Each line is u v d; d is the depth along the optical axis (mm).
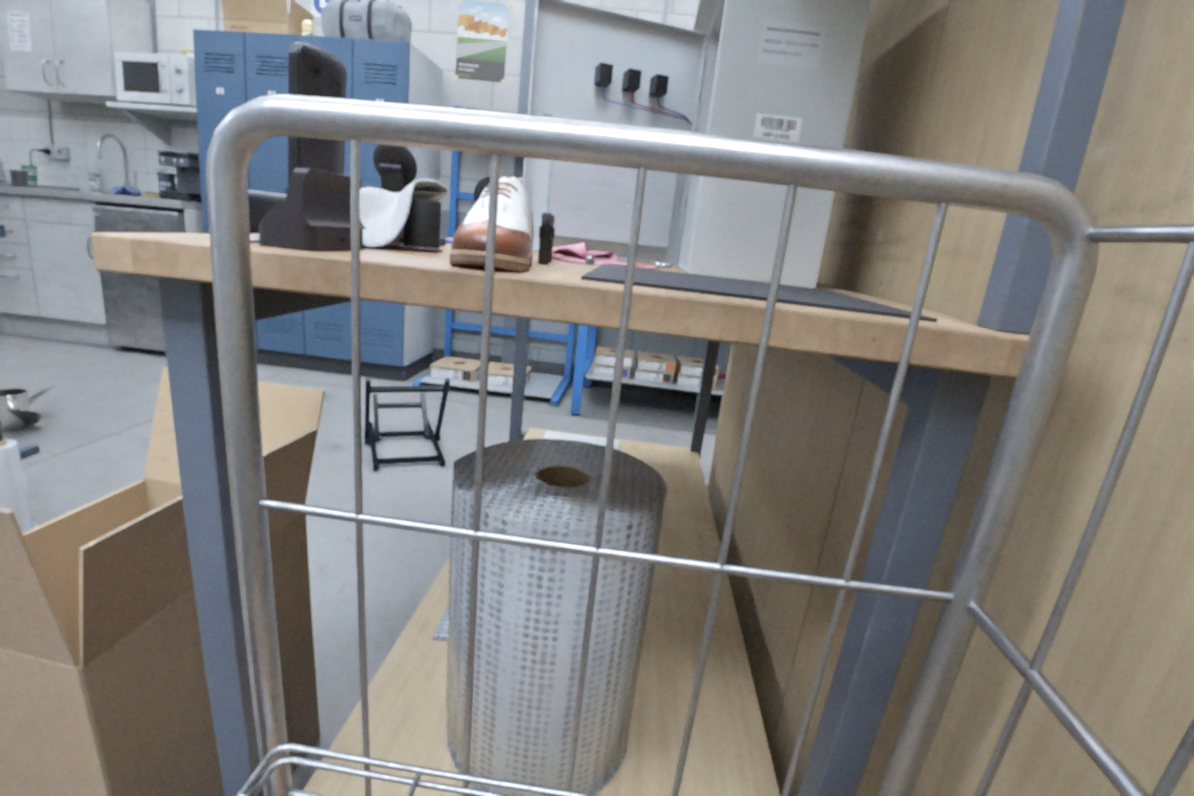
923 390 465
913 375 500
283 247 452
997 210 329
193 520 533
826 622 828
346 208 497
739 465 385
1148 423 347
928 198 327
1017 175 316
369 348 3279
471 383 3286
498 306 423
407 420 2733
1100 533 374
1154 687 318
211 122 2996
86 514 829
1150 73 370
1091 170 418
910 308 591
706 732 840
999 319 430
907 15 791
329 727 1055
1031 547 437
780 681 996
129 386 2760
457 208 3494
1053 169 397
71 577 815
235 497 414
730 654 1013
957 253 598
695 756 797
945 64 666
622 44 954
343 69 470
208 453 511
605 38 945
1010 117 528
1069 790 366
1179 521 318
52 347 3267
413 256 519
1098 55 375
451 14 3225
